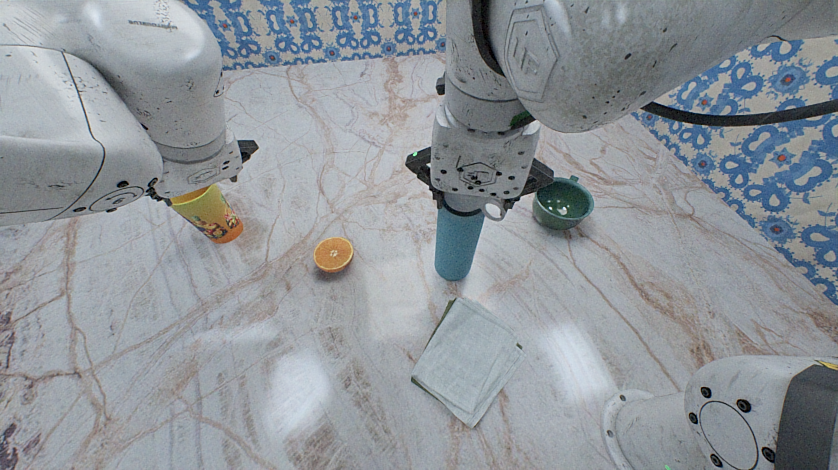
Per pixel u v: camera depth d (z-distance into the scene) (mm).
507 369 449
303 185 679
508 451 393
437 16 990
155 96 208
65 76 169
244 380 439
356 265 557
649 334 487
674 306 516
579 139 793
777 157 564
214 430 402
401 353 464
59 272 540
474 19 132
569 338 481
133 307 503
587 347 473
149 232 596
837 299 517
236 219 580
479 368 436
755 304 520
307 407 420
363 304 511
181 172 329
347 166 719
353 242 587
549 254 576
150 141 200
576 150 765
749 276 553
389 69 1010
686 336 485
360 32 981
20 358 453
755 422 169
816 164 516
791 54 524
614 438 394
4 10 159
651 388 439
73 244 577
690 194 677
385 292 525
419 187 679
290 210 634
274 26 921
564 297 523
